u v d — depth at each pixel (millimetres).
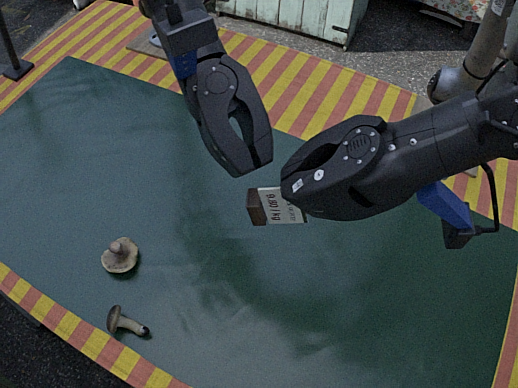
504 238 650
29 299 561
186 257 616
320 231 650
